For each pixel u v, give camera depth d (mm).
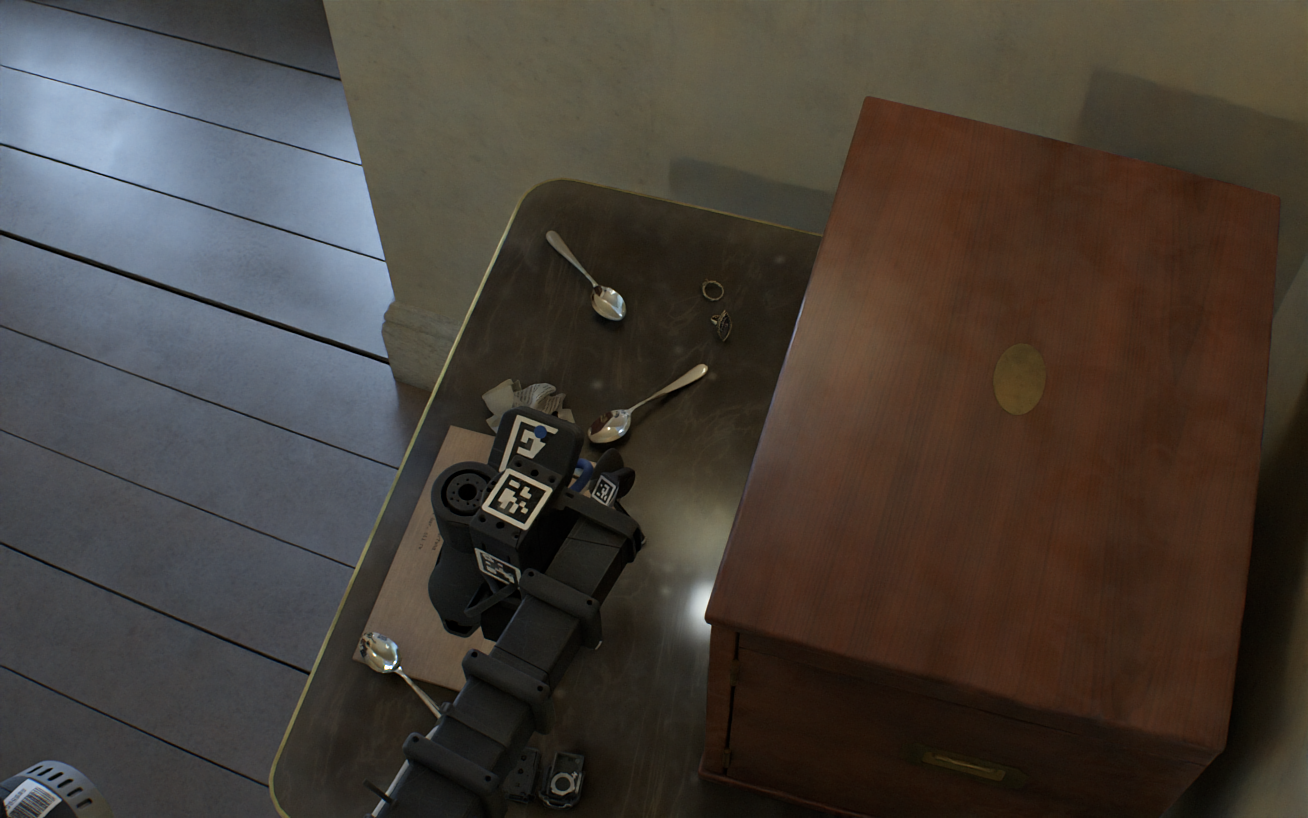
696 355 1429
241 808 1965
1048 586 957
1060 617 945
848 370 1044
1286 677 1011
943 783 1081
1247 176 1381
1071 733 948
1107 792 1011
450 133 1799
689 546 1325
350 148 2568
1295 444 1229
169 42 2720
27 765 1993
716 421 1391
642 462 1369
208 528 2187
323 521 2192
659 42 1542
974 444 1012
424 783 786
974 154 1147
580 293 1468
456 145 1814
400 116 1807
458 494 893
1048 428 1018
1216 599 949
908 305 1073
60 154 2581
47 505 2209
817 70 1492
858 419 1024
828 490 996
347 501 2209
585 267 1485
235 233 2475
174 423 2283
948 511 986
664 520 1338
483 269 2016
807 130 1568
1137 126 1387
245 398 2305
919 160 1144
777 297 1463
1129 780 983
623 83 1614
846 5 1406
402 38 1685
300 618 2111
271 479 2229
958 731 994
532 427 1002
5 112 2641
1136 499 988
